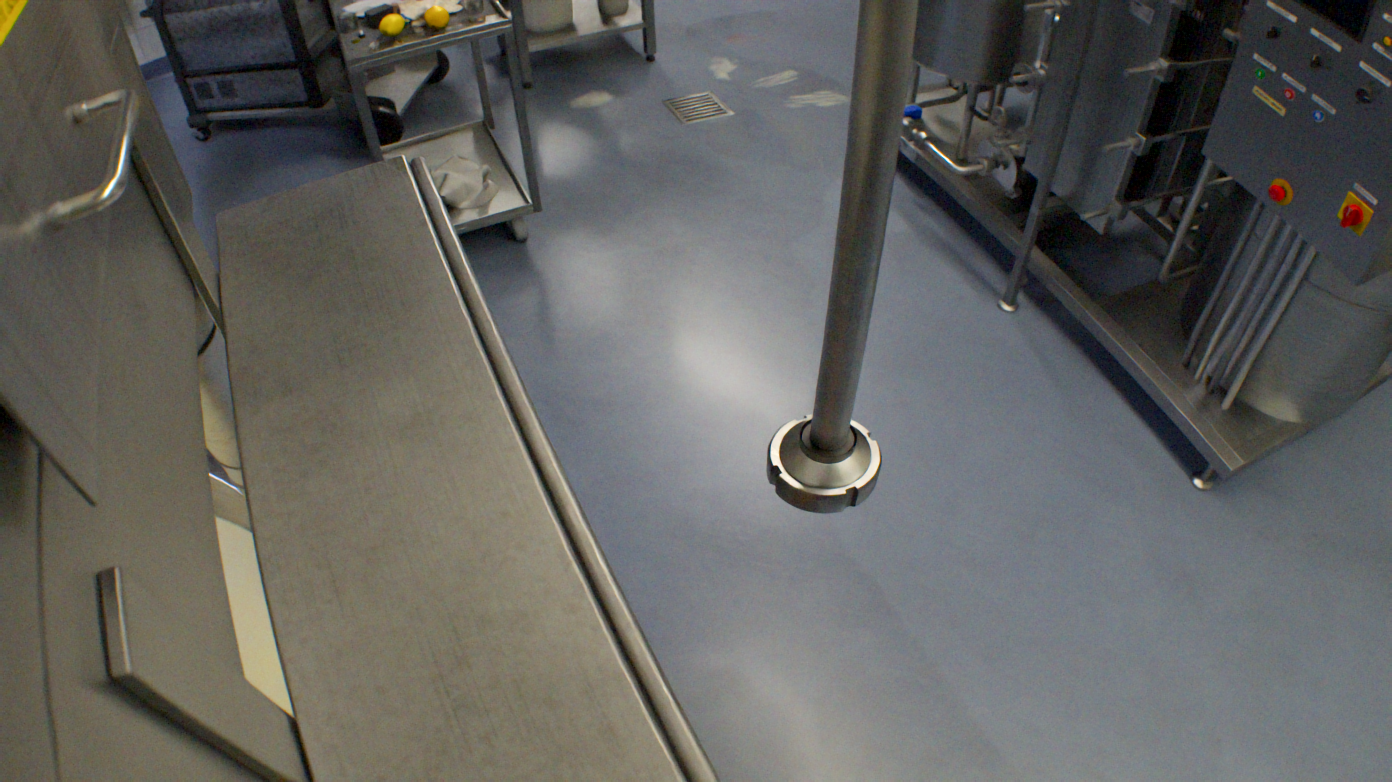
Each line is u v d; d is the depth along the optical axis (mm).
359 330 491
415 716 345
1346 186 1386
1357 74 1250
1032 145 2288
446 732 340
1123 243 2749
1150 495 2109
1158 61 1731
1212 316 2105
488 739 338
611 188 2965
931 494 2146
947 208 2864
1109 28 1827
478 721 344
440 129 3266
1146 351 2234
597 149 3122
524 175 3035
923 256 2708
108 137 331
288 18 2861
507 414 448
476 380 463
